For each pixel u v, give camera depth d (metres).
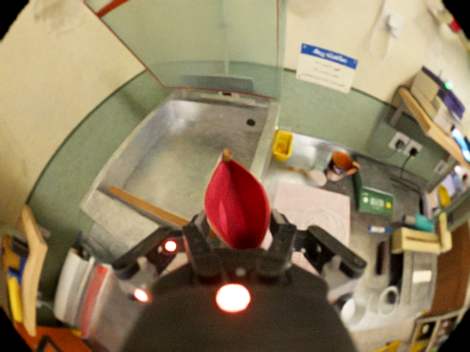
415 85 0.250
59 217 0.331
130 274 0.066
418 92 0.243
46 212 0.277
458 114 0.114
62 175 0.337
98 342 0.216
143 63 0.330
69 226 0.373
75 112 0.334
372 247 0.419
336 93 0.468
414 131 0.391
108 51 0.351
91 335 0.225
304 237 0.108
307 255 0.107
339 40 0.322
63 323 0.199
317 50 0.378
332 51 0.359
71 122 0.330
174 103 0.482
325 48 0.363
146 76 0.578
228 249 0.094
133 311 0.330
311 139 0.654
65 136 0.322
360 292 0.339
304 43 0.377
